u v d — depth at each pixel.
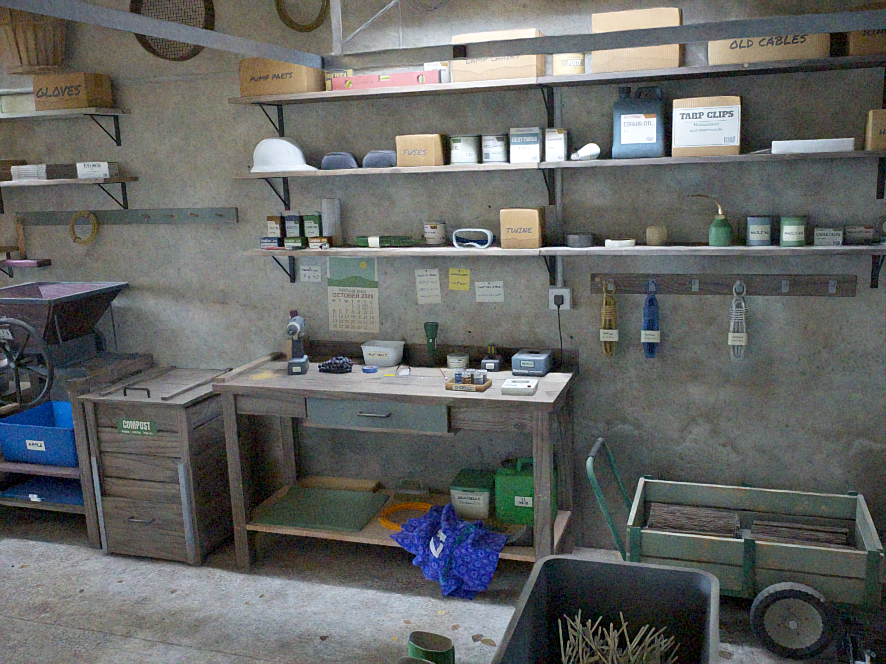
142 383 3.782
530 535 3.231
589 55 3.228
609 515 3.024
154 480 3.625
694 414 3.384
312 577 3.471
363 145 3.584
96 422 3.630
